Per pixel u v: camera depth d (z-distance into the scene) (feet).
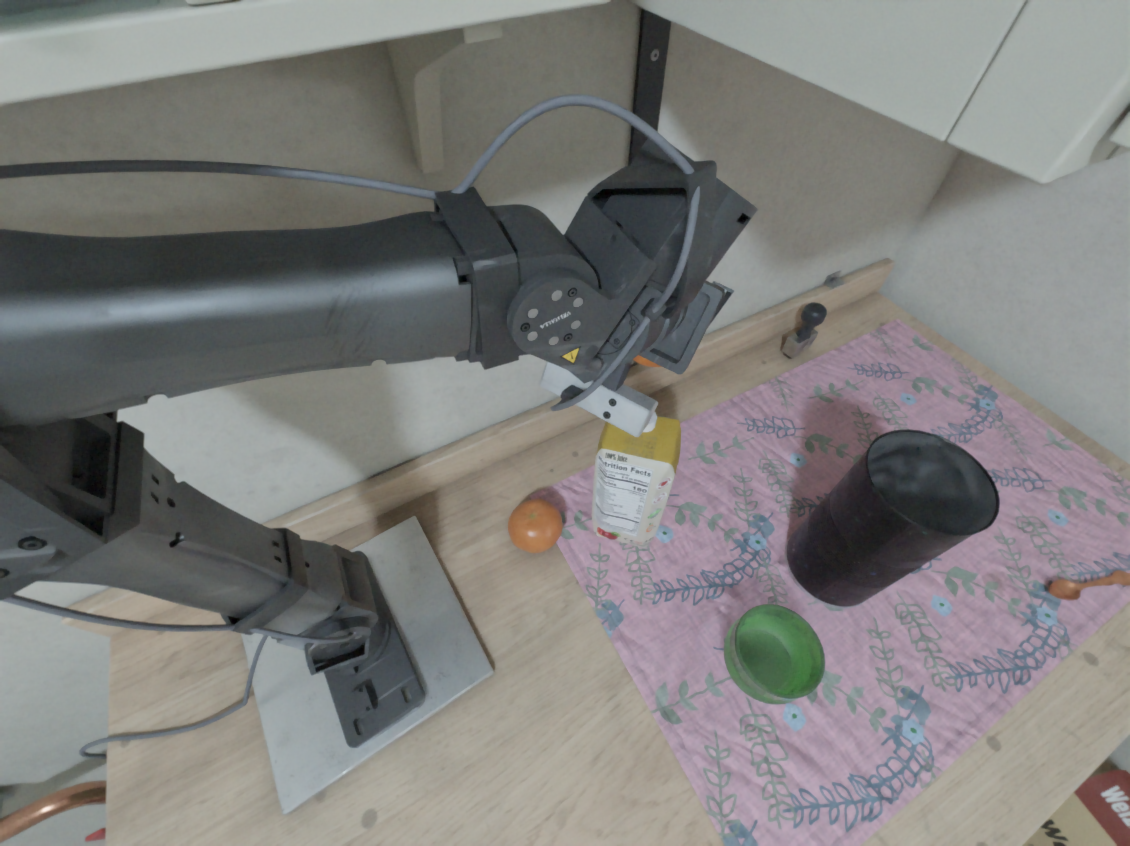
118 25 0.399
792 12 0.653
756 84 1.453
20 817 1.991
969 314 2.531
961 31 0.508
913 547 1.300
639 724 1.536
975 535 1.902
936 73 0.541
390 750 1.500
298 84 0.937
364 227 0.705
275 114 0.953
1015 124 0.499
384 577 1.789
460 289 0.689
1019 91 0.487
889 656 1.645
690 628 1.703
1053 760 1.473
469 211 0.731
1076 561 1.837
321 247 0.656
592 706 1.567
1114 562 1.833
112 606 1.600
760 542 1.891
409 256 0.668
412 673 1.567
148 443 1.321
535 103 1.179
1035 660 1.635
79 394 0.564
